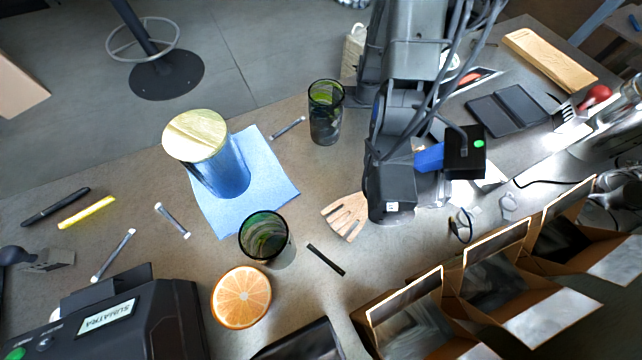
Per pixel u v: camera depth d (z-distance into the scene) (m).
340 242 0.503
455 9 0.252
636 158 0.600
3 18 2.283
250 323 0.385
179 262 0.483
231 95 1.884
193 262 0.483
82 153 1.641
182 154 0.381
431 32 0.262
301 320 0.441
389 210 0.300
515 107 0.539
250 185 0.556
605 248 0.305
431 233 0.513
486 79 0.621
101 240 0.500
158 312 0.326
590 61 0.755
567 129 0.512
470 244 0.479
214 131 0.402
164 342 0.315
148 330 0.296
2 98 1.673
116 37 2.177
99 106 1.823
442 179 0.374
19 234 0.504
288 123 0.638
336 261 0.486
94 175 0.566
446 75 0.722
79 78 1.949
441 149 0.319
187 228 0.513
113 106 1.824
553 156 0.600
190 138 0.395
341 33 2.231
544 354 0.296
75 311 0.336
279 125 0.635
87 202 0.536
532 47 0.755
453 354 0.254
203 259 0.486
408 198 0.282
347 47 1.644
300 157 0.592
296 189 0.550
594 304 0.244
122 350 0.280
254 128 0.625
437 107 0.204
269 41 2.172
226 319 0.375
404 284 0.469
